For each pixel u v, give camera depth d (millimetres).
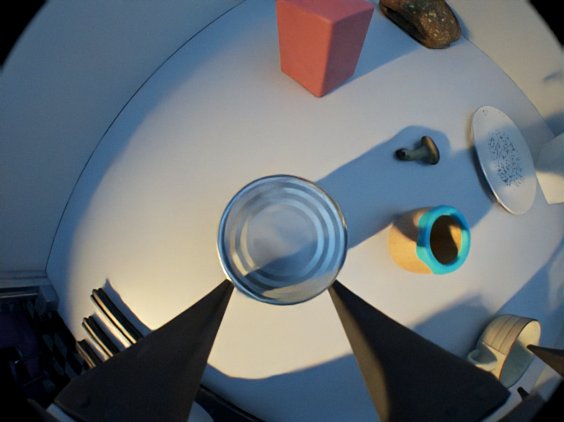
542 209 234
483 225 236
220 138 262
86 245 248
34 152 156
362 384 213
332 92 268
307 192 136
